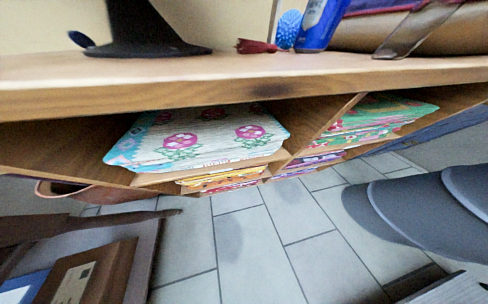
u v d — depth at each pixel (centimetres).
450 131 76.6
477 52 19.8
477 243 34.1
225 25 31.1
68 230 24.7
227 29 31.9
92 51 14.1
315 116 22.1
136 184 27.3
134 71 8.4
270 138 24.3
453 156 84.9
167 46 15.8
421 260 57.6
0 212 47.9
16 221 18.8
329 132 29.2
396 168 99.3
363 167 99.9
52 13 24.0
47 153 16.0
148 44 15.4
